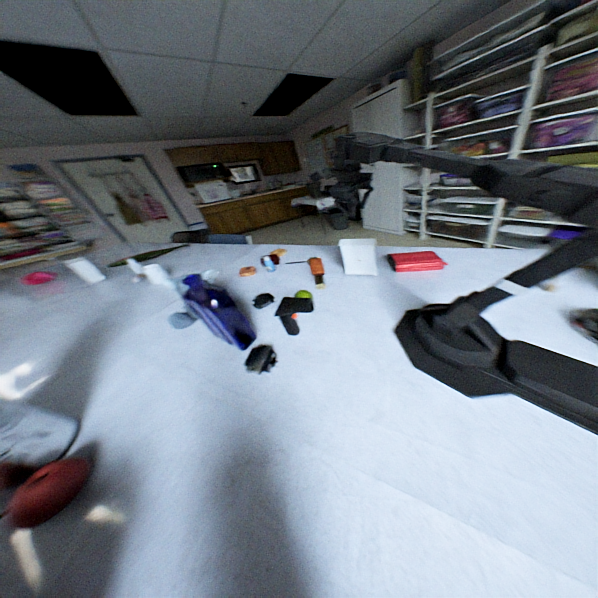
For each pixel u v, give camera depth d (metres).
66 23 0.900
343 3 1.032
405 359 0.373
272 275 0.777
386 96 1.768
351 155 0.322
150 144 2.987
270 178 4.173
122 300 0.769
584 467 0.223
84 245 2.716
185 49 1.183
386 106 1.811
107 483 0.271
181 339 0.515
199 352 0.465
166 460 0.285
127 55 1.157
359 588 0.178
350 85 2.103
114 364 0.469
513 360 0.304
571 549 0.180
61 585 0.202
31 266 2.727
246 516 0.226
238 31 1.109
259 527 0.218
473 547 0.188
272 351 0.414
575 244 0.176
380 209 2.479
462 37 1.439
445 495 0.219
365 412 0.303
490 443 0.252
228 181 3.658
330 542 0.202
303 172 4.167
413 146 0.268
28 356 0.543
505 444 0.249
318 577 0.186
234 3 0.934
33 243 2.644
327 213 4.169
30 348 0.574
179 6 0.904
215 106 2.088
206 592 0.187
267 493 0.240
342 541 0.202
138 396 0.384
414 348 0.384
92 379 0.438
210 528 0.222
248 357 0.409
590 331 0.356
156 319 0.615
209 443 0.296
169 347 0.495
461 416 0.282
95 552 0.218
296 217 4.254
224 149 3.272
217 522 0.225
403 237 2.361
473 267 0.623
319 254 0.902
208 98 1.877
